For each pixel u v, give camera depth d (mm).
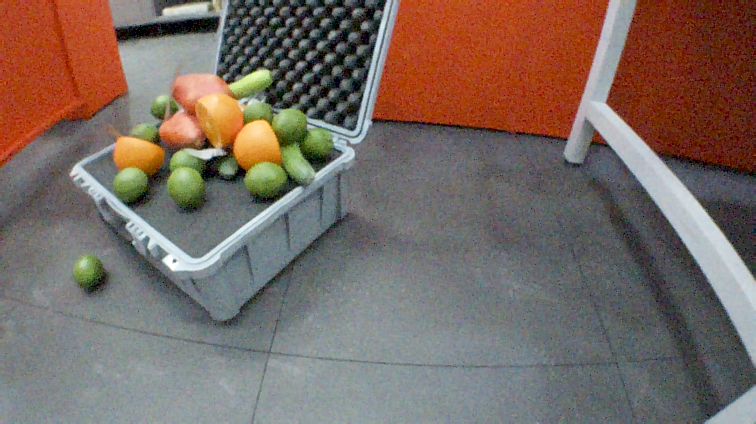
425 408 508
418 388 533
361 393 522
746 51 886
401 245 770
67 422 412
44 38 870
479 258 752
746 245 830
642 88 1052
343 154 727
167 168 678
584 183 1004
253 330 592
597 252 781
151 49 2006
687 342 589
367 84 702
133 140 582
